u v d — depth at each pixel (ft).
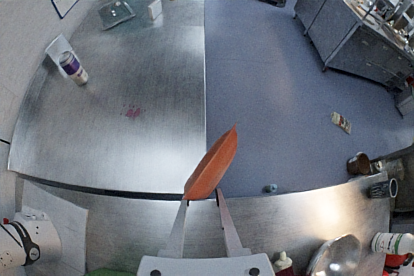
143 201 1.233
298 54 6.098
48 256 0.746
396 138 5.306
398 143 5.224
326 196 1.347
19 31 0.880
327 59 5.251
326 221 1.261
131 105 1.462
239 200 1.299
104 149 1.304
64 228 1.009
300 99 5.278
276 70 5.614
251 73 5.445
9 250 0.354
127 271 0.998
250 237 1.197
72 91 1.470
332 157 4.659
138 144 1.348
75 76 1.325
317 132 4.910
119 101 1.467
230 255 0.325
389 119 5.637
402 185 3.540
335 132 4.983
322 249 0.978
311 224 1.250
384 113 5.706
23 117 1.181
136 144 1.346
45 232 0.844
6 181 0.914
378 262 1.036
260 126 4.801
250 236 1.200
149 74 1.592
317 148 4.719
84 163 1.241
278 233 1.217
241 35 6.128
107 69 1.589
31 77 1.343
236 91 5.137
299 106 5.174
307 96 5.359
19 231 0.565
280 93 5.272
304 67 5.858
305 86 5.509
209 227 1.208
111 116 1.410
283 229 1.230
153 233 1.151
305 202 1.320
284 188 4.241
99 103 1.445
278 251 1.159
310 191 1.357
